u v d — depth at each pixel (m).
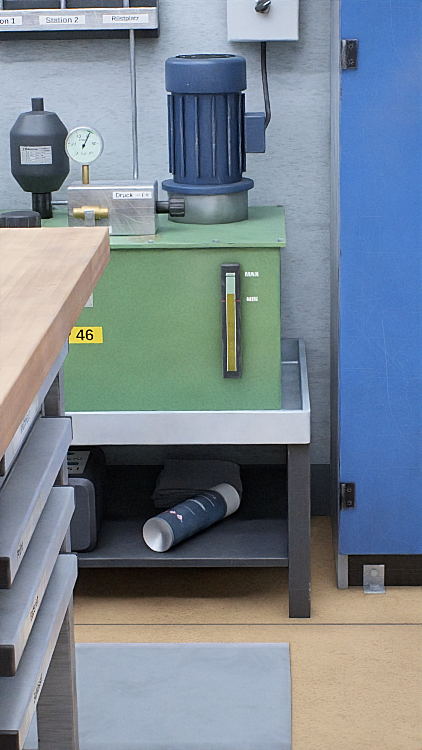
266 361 2.938
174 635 2.906
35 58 3.296
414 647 2.837
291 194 3.344
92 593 3.108
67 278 1.555
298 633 2.905
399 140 2.870
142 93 3.305
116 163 3.342
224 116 3.054
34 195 3.177
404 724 2.552
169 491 3.233
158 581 3.162
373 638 2.877
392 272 2.929
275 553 2.969
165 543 2.983
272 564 2.949
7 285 1.526
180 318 2.924
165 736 2.520
